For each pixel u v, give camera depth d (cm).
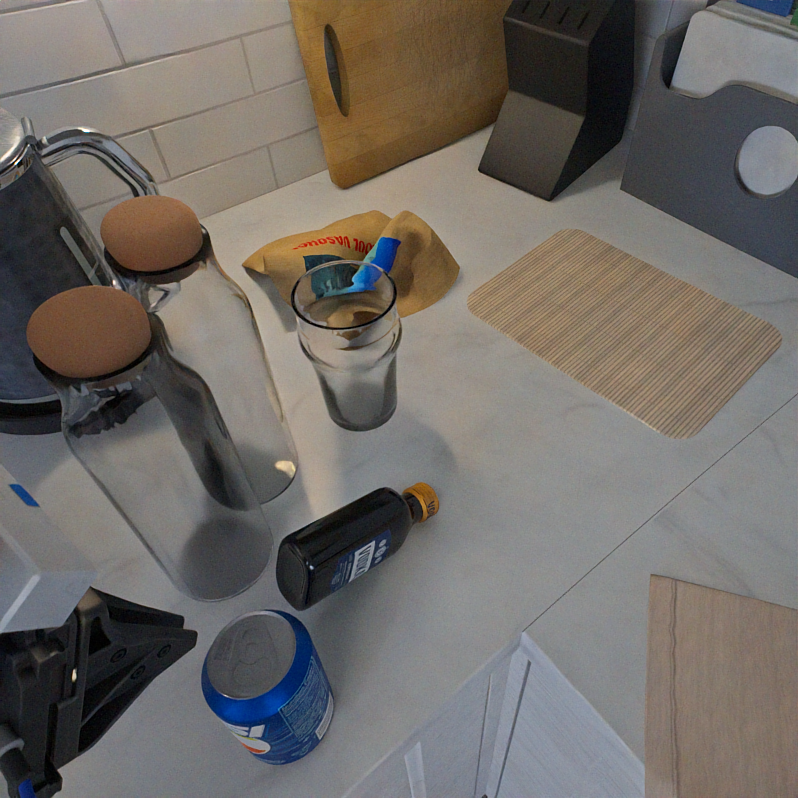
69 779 45.2
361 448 61.9
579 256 80.1
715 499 58.5
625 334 71.4
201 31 72.6
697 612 51.5
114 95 70.8
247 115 80.8
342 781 44.7
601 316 73.3
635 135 83.7
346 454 61.5
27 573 24.4
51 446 62.1
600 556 54.9
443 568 54.1
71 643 29.4
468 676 48.8
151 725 47.0
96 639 32.3
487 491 58.9
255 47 77.0
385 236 72.0
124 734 46.7
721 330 71.8
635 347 70.2
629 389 66.3
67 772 45.4
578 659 49.6
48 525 27.4
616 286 76.5
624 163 93.7
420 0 83.4
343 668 49.2
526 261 79.5
